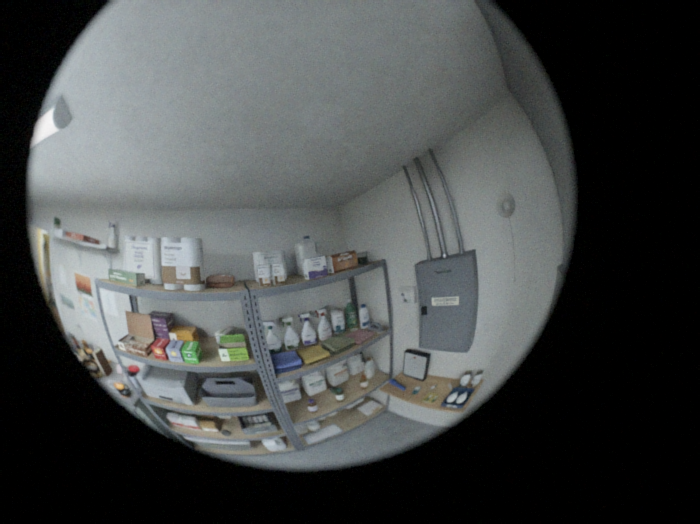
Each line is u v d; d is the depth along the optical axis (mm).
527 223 242
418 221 880
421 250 840
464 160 593
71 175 291
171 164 585
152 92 269
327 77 368
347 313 1148
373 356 991
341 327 1049
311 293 1246
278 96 412
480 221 510
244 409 365
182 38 179
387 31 224
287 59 306
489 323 289
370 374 791
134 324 460
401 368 689
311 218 1501
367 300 1216
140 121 332
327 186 1101
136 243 701
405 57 287
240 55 272
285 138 595
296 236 1386
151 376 282
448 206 695
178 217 1064
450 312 501
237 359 563
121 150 392
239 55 271
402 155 811
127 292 428
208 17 159
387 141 678
